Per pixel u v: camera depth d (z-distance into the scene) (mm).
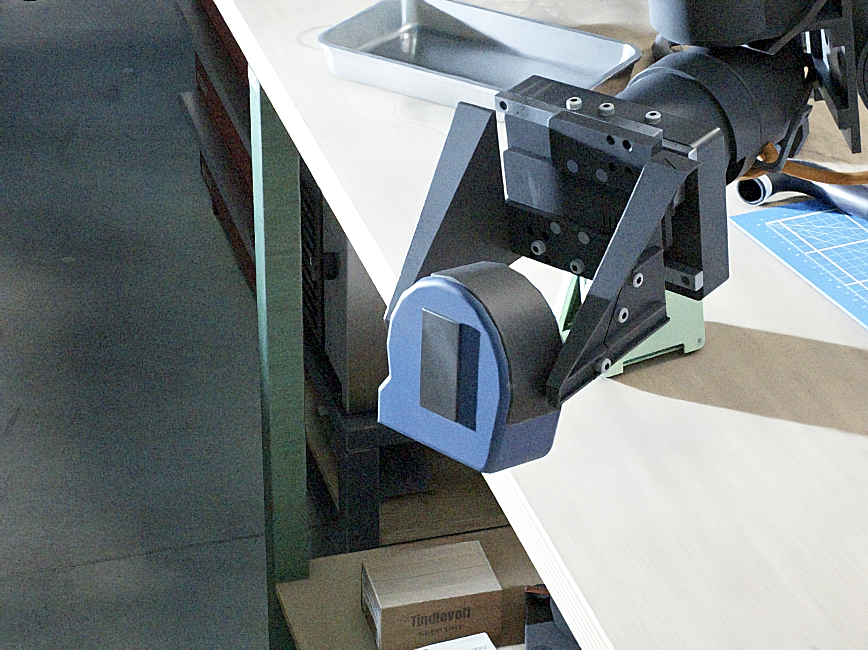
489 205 858
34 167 3634
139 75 4001
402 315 818
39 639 2484
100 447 2853
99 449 2848
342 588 2225
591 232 840
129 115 3834
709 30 852
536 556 1159
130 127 3787
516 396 781
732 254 1436
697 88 854
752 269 1417
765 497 1176
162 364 3050
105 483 2776
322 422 2696
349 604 2201
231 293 3242
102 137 3747
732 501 1172
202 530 2684
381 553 2282
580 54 1712
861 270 1412
